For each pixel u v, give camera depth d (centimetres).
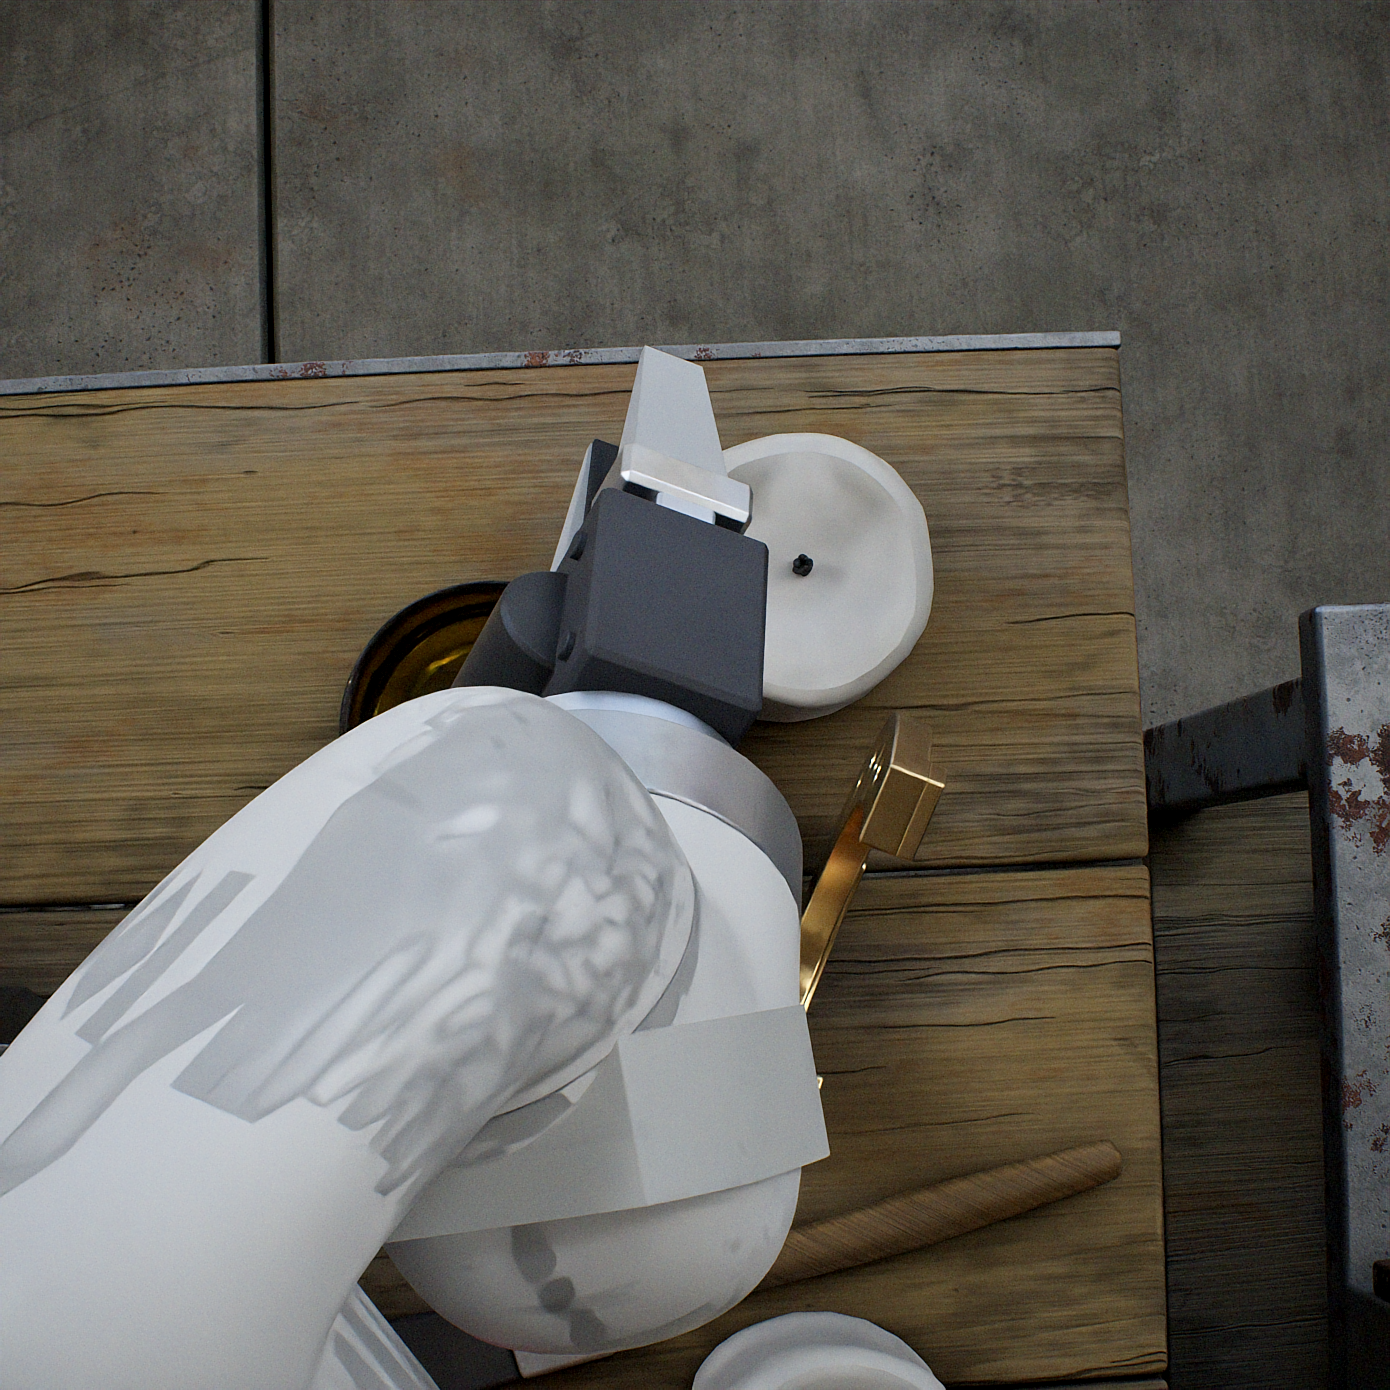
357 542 84.5
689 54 177.3
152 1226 43.5
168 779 83.9
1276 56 178.1
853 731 84.4
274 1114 44.3
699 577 59.3
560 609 59.6
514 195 176.5
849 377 85.1
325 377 85.1
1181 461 176.2
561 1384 83.0
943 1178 83.6
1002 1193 82.0
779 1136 51.2
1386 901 104.4
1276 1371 150.3
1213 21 178.1
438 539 84.5
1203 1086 151.2
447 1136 45.8
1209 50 178.0
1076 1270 83.5
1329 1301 105.8
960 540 84.8
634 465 60.9
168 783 83.9
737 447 77.8
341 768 48.7
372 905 46.2
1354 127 177.9
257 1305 43.7
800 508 78.1
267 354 176.0
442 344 175.8
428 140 176.6
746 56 177.4
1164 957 151.6
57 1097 45.4
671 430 63.8
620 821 48.3
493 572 84.5
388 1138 44.9
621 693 57.2
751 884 54.0
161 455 84.5
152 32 176.8
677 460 61.6
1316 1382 150.3
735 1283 51.2
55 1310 43.0
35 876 83.7
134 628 84.2
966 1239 83.5
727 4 177.6
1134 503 176.0
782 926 54.5
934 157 177.2
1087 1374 83.4
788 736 84.3
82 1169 44.2
